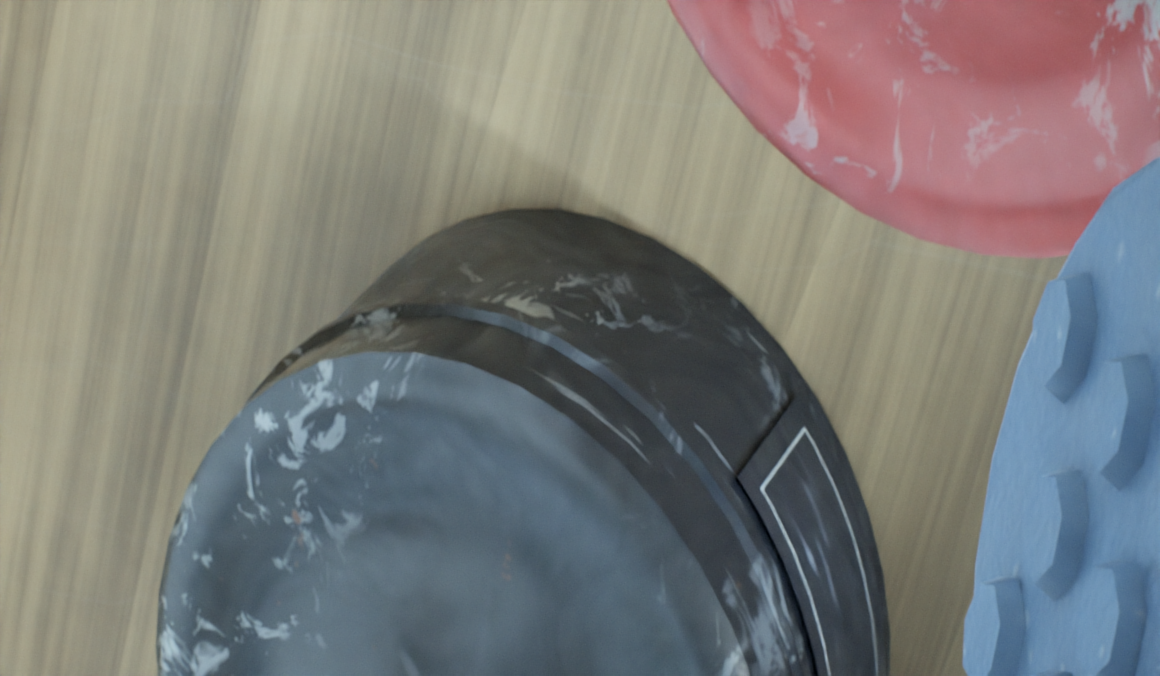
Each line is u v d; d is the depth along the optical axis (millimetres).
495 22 422
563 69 420
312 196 444
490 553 397
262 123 444
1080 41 341
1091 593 90
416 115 432
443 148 432
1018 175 349
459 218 434
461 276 412
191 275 457
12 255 471
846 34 353
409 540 402
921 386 410
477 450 392
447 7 424
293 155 443
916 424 412
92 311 467
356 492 403
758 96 359
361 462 401
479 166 430
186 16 444
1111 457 90
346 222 442
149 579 478
